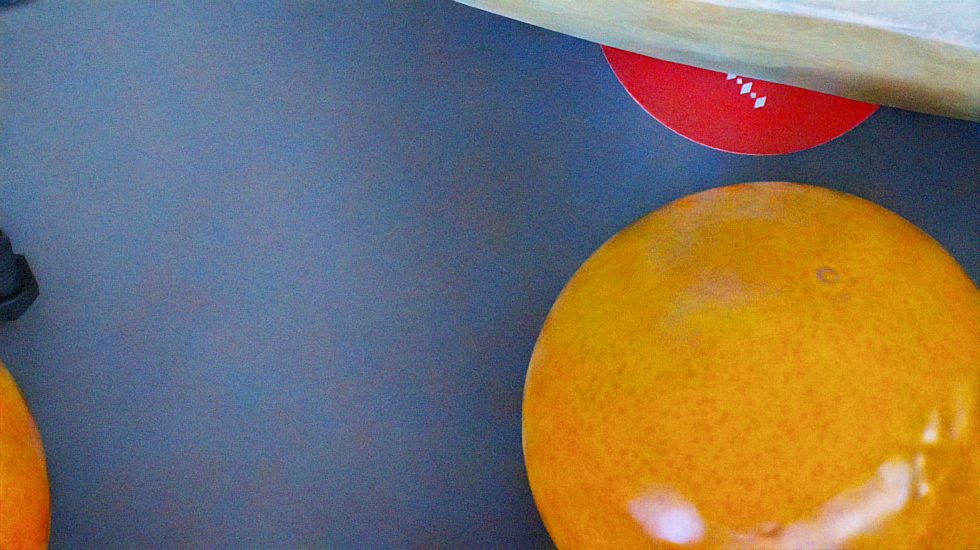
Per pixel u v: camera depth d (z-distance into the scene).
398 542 0.390
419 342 0.397
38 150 0.405
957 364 0.342
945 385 0.339
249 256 0.401
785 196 0.356
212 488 0.393
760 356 0.334
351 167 0.404
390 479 0.392
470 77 0.406
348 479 0.392
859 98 0.396
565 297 0.358
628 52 0.406
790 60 0.376
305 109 0.406
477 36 0.408
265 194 0.403
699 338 0.337
